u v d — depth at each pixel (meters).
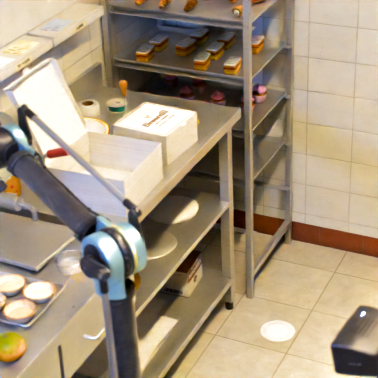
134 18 4.188
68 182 3.137
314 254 4.529
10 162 2.342
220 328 4.083
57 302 2.736
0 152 2.354
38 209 3.174
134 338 2.244
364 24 4.011
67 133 3.269
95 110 3.701
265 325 4.088
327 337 4.010
